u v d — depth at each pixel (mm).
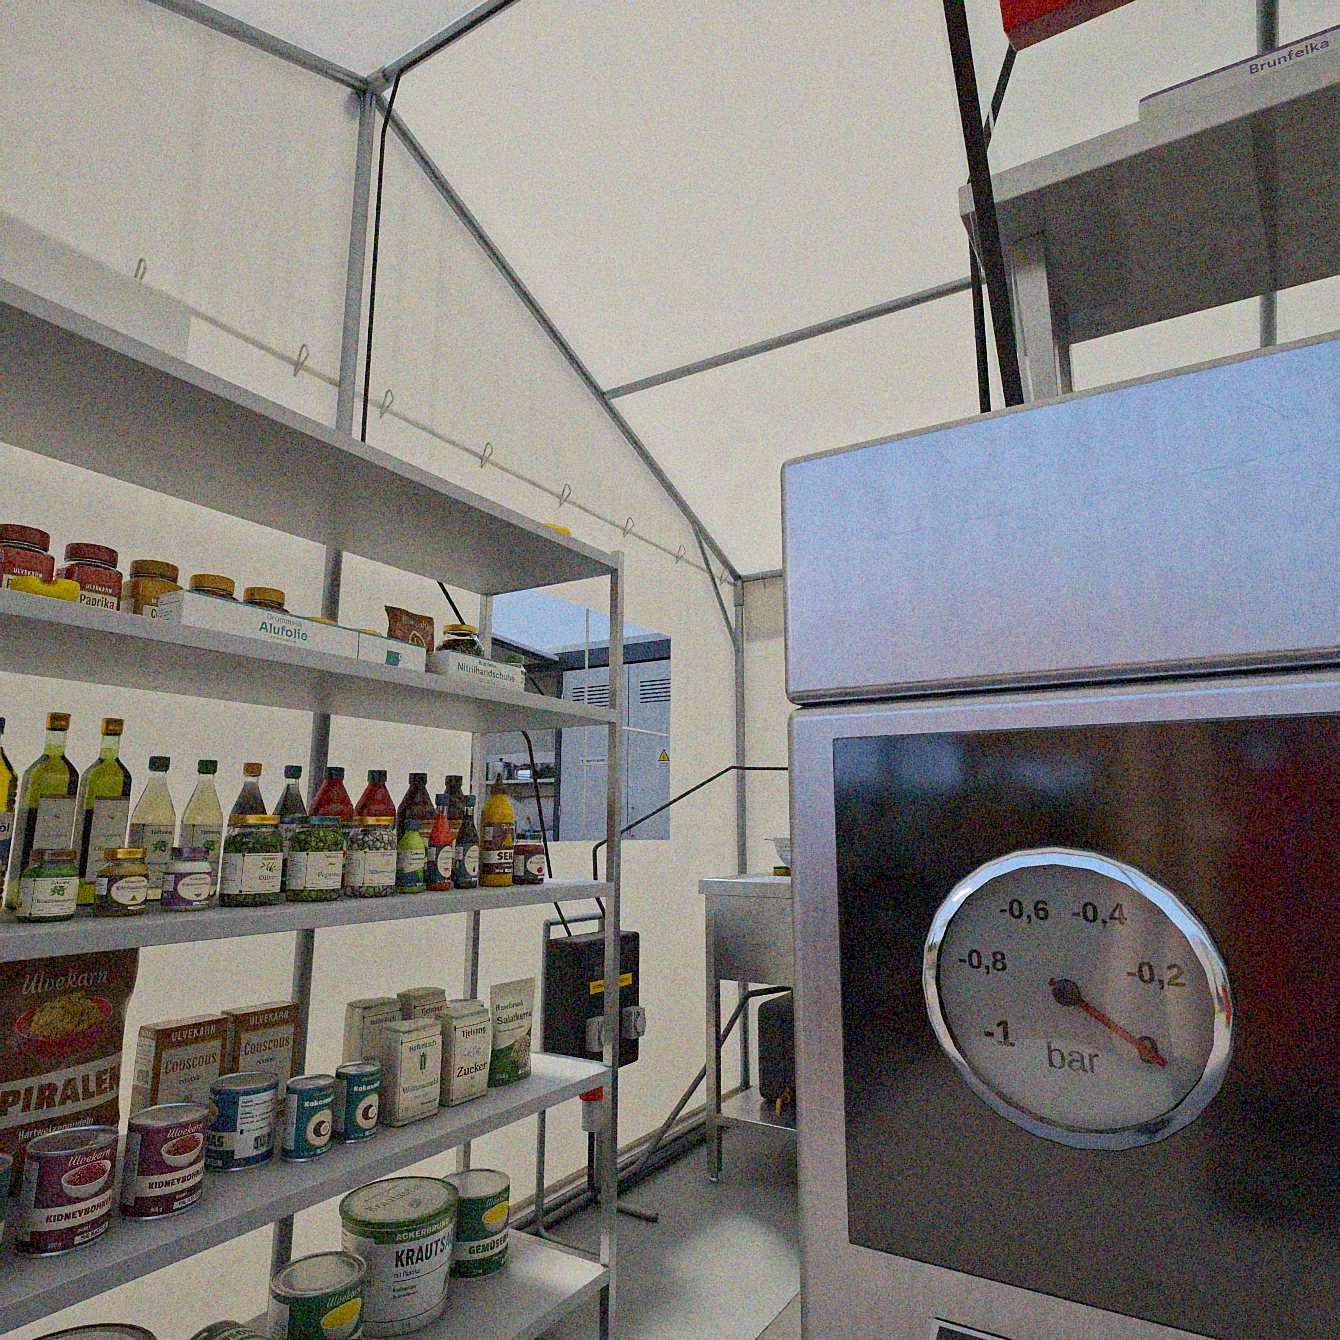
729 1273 2116
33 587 1105
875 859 227
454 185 2463
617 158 2296
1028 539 220
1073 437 218
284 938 1844
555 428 2829
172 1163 1172
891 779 228
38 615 1039
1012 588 220
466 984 2152
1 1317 945
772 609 3721
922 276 2418
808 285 2510
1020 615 218
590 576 2164
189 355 1789
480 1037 1691
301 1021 1812
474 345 2535
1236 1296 175
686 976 3195
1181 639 199
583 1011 2322
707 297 2612
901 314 2534
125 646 1191
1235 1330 174
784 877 2986
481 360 2555
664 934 3102
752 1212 2452
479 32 2098
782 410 2932
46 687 1517
